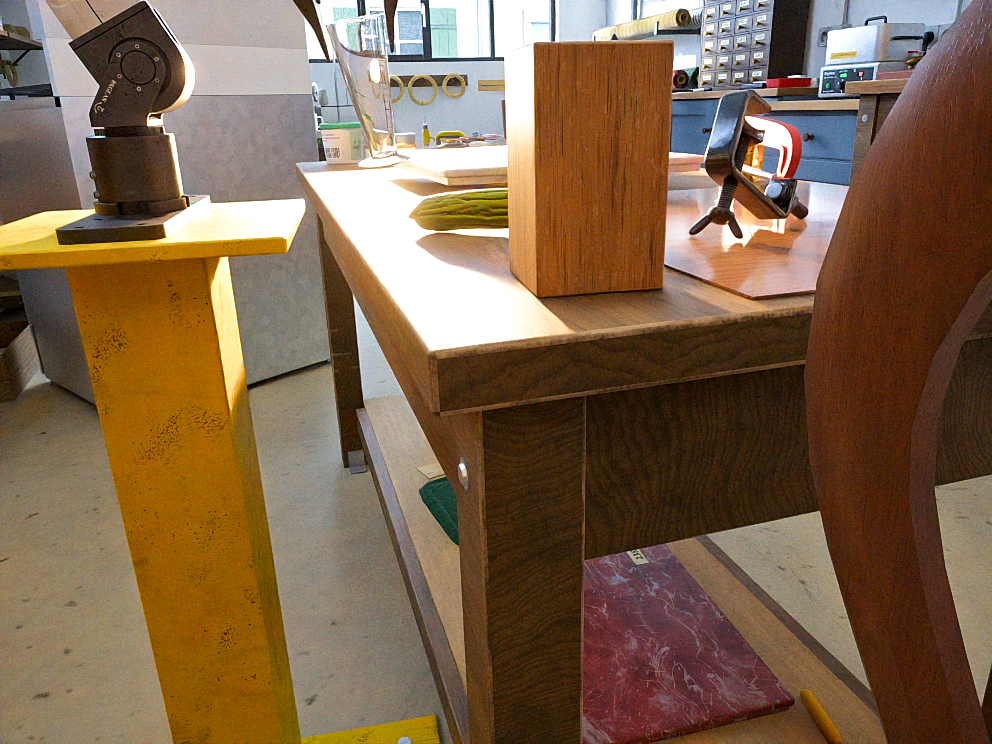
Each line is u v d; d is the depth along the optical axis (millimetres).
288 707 778
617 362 377
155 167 563
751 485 486
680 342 385
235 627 674
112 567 1487
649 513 468
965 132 168
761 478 487
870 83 2033
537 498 424
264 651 688
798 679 935
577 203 420
